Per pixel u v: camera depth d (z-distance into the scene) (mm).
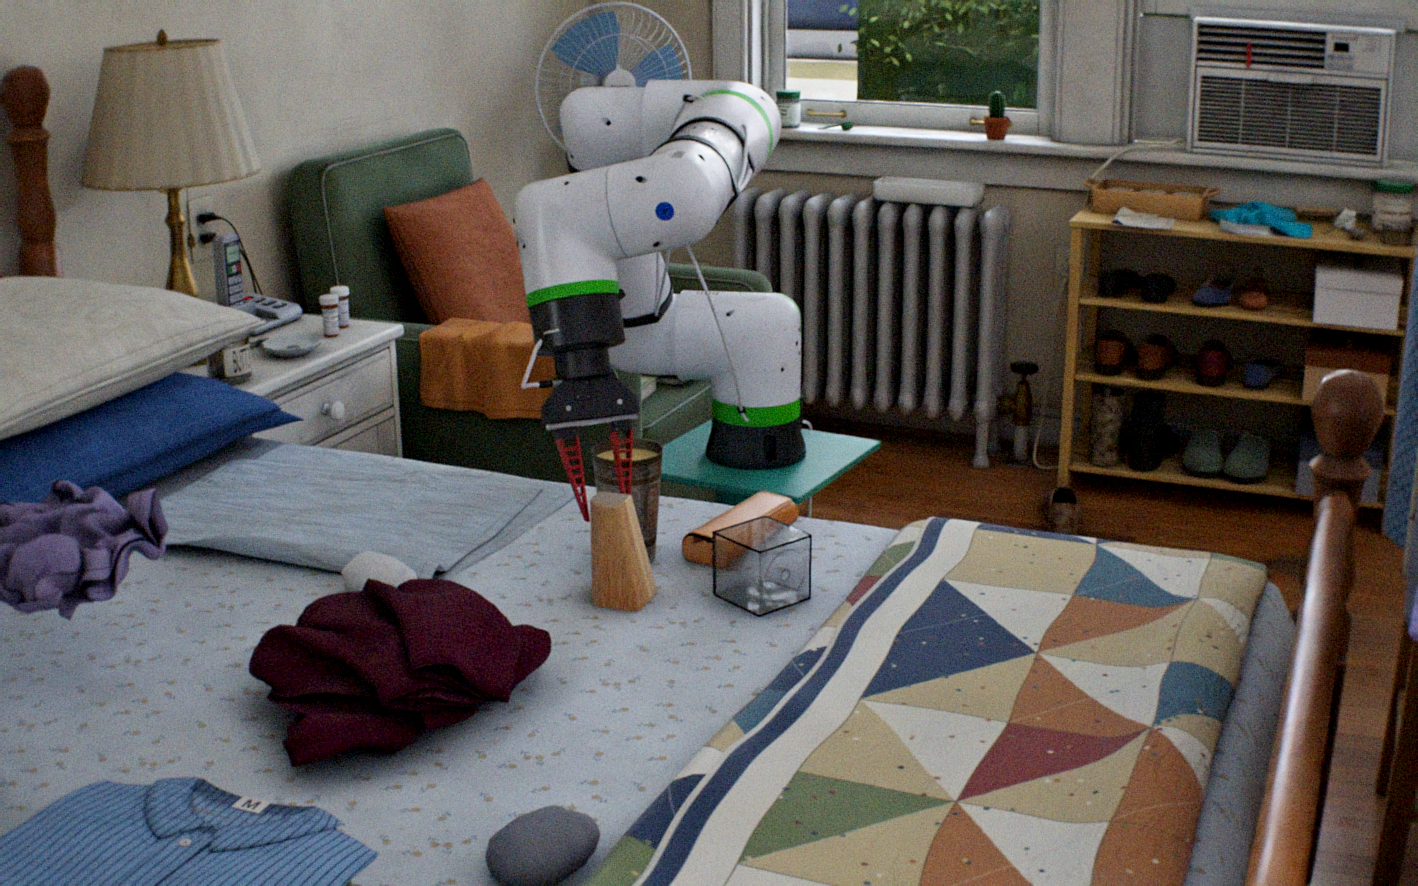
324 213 3117
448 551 1927
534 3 4024
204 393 2206
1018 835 1296
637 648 1683
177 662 1646
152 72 2473
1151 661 1578
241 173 2569
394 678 1446
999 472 3992
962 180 4033
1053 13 3924
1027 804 1341
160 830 1187
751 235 4163
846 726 1478
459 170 3512
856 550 1938
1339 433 1770
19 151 2440
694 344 2440
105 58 2508
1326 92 3597
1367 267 3502
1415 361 1603
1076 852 1260
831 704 1515
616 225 1754
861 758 1423
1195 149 3757
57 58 2573
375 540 1965
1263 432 3852
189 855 1152
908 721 1487
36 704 1551
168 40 2648
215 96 2536
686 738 1497
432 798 1403
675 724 1524
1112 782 1352
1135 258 3934
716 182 1771
